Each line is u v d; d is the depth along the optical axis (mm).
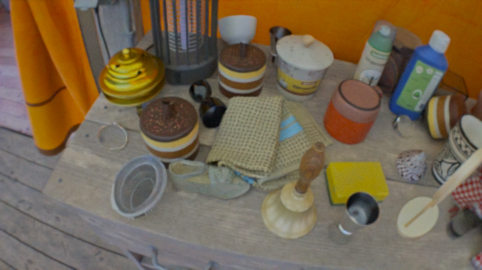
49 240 1124
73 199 395
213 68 586
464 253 373
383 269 363
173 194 423
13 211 1174
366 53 522
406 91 523
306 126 513
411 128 552
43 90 933
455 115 456
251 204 423
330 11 696
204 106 482
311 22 731
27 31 759
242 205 421
